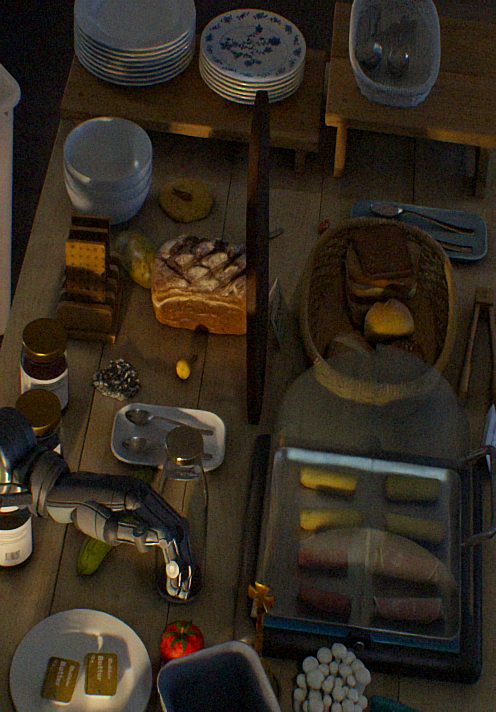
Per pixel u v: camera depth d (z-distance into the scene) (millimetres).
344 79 2946
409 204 2893
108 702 2188
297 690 2183
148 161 2777
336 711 2133
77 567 2343
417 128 2870
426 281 2759
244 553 2336
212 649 2075
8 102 3549
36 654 2222
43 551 2358
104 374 2589
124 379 2585
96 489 2023
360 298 2666
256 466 2440
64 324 2637
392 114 2887
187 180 2903
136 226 2832
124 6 3020
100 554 2330
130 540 1989
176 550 2001
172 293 2621
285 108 2961
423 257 2757
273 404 2577
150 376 2600
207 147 2986
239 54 2981
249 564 2316
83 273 2604
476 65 3002
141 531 1979
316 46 4722
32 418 2372
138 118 2917
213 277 2614
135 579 2336
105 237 2602
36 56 4607
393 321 2594
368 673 2161
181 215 2842
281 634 2240
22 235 4110
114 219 2786
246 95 2933
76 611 2267
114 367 2601
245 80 2912
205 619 2298
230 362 2632
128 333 2660
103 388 2570
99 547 2327
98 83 2975
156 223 2840
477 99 2933
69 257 2591
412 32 3032
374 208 2881
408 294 2663
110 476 2050
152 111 2931
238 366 2627
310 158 2984
